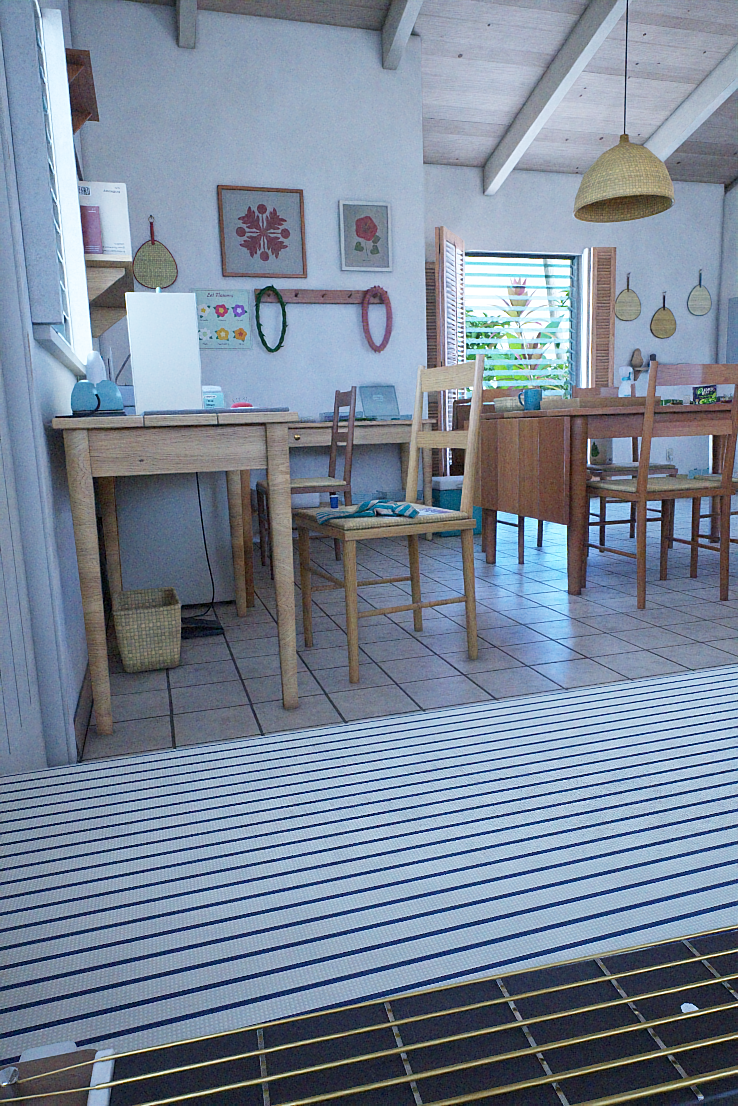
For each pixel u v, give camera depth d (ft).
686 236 21.628
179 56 13.810
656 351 21.920
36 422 4.806
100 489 8.628
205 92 14.028
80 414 5.567
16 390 4.726
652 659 7.157
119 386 8.987
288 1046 0.645
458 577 11.284
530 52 15.776
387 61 14.703
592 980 0.707
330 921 1.334
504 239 20.060
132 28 13.523
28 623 4.846
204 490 9.672
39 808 1.778
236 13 13.965
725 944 0.765
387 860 1.515
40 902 1.418
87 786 1.881
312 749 2.051
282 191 14.614
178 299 6.901
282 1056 0.647
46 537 4.927
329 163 14.866
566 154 19.439
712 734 2.058
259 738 2.146
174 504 9.590
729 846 1.522
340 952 1.254
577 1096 0.599
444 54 15.556
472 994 0.710
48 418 5.676
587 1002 0.695
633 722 2.157
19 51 4.908
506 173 18.857
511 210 19.993
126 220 9.099
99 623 5.660
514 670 6.980
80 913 1.381
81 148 13.580
